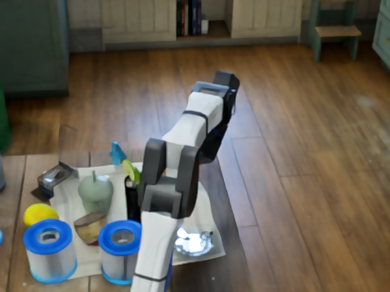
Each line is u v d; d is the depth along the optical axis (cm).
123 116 334.8
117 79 368.8
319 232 261.9
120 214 150.3
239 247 141.9
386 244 256.3
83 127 325.0
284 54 401.6
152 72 377.0
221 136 130.1
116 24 389.8
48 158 168.7
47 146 309.9
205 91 118.4
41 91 347.5
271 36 409.1
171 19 392.2
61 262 129.5
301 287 235.9
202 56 396.3
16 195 155.3
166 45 403.3
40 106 341.6
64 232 130.6
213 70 380.8
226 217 150.4
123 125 327.4
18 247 140.0
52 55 328.8
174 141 103.0
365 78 377.2
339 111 344.2
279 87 365.1
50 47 325.9
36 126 324.8
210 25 419.0
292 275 241.1
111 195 156.2
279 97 355.4
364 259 248.9
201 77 373.1
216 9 421.5
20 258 137.1
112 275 130.8
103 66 382.2
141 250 102.9
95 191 143.6
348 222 267.5
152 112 338.8
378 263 247.1
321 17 400.9
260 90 361.6
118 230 132.2
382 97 358.4
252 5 395.0
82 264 136.1
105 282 132.0
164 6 387.2
